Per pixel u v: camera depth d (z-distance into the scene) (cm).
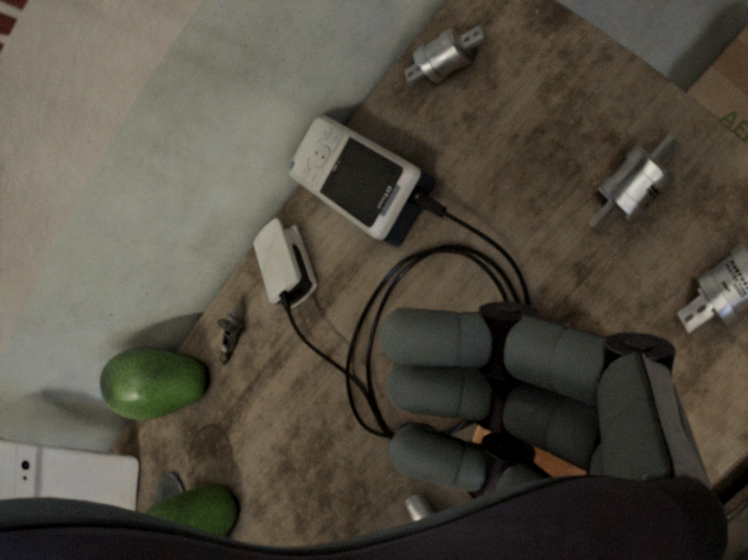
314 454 47.2
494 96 43.7
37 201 44.9
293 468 48.2
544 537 6.0
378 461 43.2
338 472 45.3
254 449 51.6
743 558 85.7
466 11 47.2
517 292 39.3
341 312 48.6
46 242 47.6
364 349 46.3
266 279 51.0
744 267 27.7
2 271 47.1
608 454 9.7
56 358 56.0
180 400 55.1
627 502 6.6
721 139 32.5
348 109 52.8
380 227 44.2
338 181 47.4
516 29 43.7
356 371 46.3
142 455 62.6
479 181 43.0
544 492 6.6
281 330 52.5
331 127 49.4
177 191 50.6
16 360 53.8
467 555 5.7
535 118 41.1
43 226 46.5
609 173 36.9
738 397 29.1
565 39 40.8
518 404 15.2
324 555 5.7
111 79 41.5
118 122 44.1
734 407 29.2
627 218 33.5
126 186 48.0
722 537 7.1
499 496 6.7
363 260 48.3
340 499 44.6
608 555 5.9
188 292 58.5
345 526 43.7
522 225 40.1
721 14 64.8
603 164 37.2
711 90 62.2
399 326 14.9
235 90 46.9
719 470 28.8
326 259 50.9
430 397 15.9
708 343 30.9
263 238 52.9
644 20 60.3
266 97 48.6
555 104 40.3
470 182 43.5
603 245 36.2
